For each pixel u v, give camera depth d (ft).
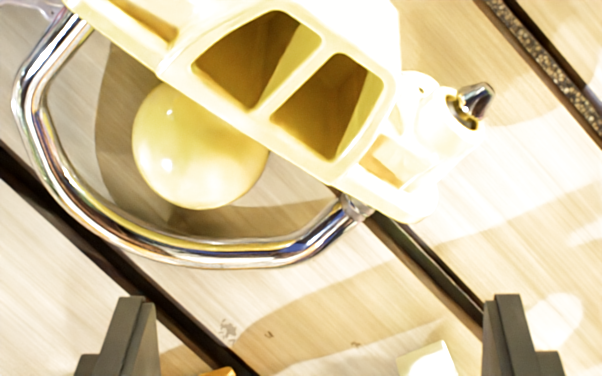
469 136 1.227
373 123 1.174
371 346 1.502
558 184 1.433
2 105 1.355
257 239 1.395
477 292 1.482
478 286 1.479
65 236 1.424
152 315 0.786
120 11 1.129
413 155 1.235
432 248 1.455
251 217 1.425
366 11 1.162
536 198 1.438
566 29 1.360
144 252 1.386
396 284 1.470
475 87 1.224
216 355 1.515
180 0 1.124
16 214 1.408
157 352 0.804
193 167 1.222
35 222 1.414
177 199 1.259
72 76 1.347
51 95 1.354
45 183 1.324
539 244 1.462
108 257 1.457
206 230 1.428
